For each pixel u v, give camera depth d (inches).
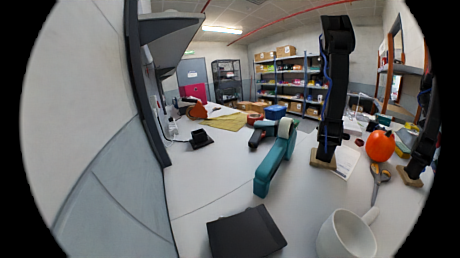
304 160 13.15
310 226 5.76
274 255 4.53
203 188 11.29
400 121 17.40
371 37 37.87
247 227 5.77
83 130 2.45
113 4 3.91
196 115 33.46
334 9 44.18
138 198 5.05
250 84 193.58
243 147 18.22
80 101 2.42
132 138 7.75
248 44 164.74
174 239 5.93
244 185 11.27
